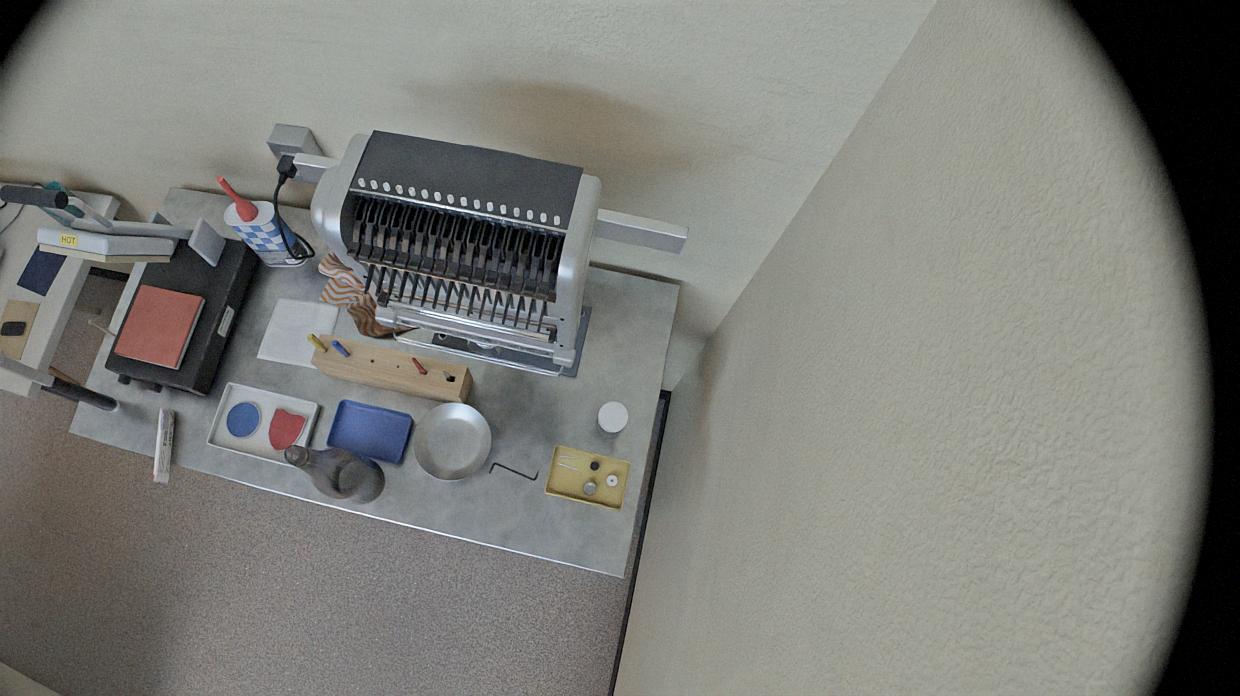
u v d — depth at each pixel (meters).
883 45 0.581
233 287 1.118
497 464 1.084
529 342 0.796
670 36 0.649
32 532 1.879
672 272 1.176
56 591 1.831
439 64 0.772
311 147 0.992
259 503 1.912
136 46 0.821
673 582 1.224
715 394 1.226
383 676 1.784
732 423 1.031
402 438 1.096
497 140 0.906
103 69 0.886
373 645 1.807
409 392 1.098
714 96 0.721
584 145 0.873
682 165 0.864
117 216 1.514
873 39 0.578
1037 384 0.314
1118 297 0.259
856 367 0.577
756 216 0.938
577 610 1.835
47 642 1.787
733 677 0.727
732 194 0.901
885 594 0.432
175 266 1.119
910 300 0.491
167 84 0.910
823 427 0.629
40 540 1.872
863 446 0.526
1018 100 0.366
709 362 1.370
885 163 0.592
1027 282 0.338
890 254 0.546
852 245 0.648
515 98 0.808
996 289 0.370
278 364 1.135
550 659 1.799
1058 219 0.314
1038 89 0.341
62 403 1.995
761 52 0.638
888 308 0.531
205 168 1.172
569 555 1.049
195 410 1.113
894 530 0.442
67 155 1.211
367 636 1.813
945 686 0.335
